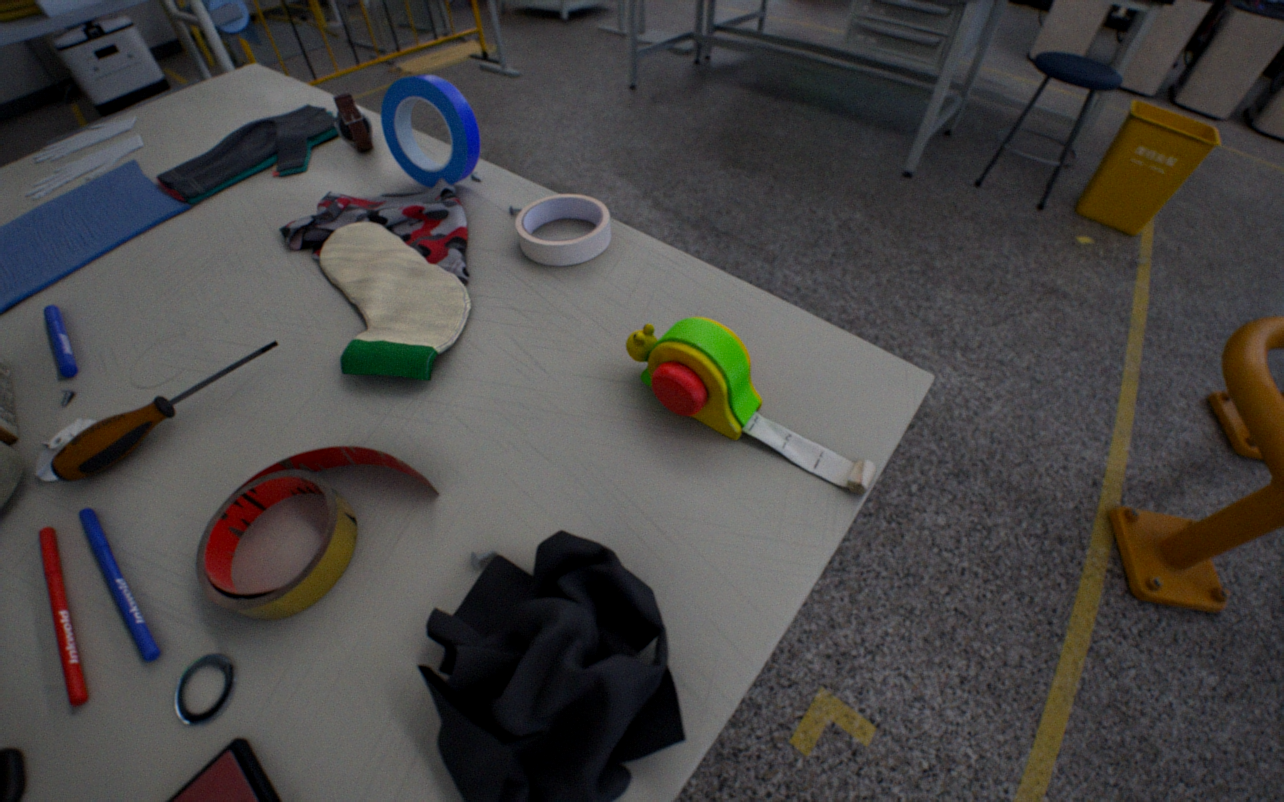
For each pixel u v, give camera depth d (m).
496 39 2.852
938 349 1.425
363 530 0.287
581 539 0.251
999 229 1.855
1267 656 0.844
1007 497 1.112
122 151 0.682
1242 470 1.138
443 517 0.294
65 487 0.298
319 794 0.200
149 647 0.229
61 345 0.375
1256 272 1.728
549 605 0.215
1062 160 1.816
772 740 0.815
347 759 0.211
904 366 0.373
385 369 0.350
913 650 0.905
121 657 0.231
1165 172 1.645
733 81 2.880
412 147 0.535
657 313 0.412
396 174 0.579
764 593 0.266
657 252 0.467
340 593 0.262
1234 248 1.837
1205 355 1.416
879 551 1.036
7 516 0.280
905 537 1.055
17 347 0.393
